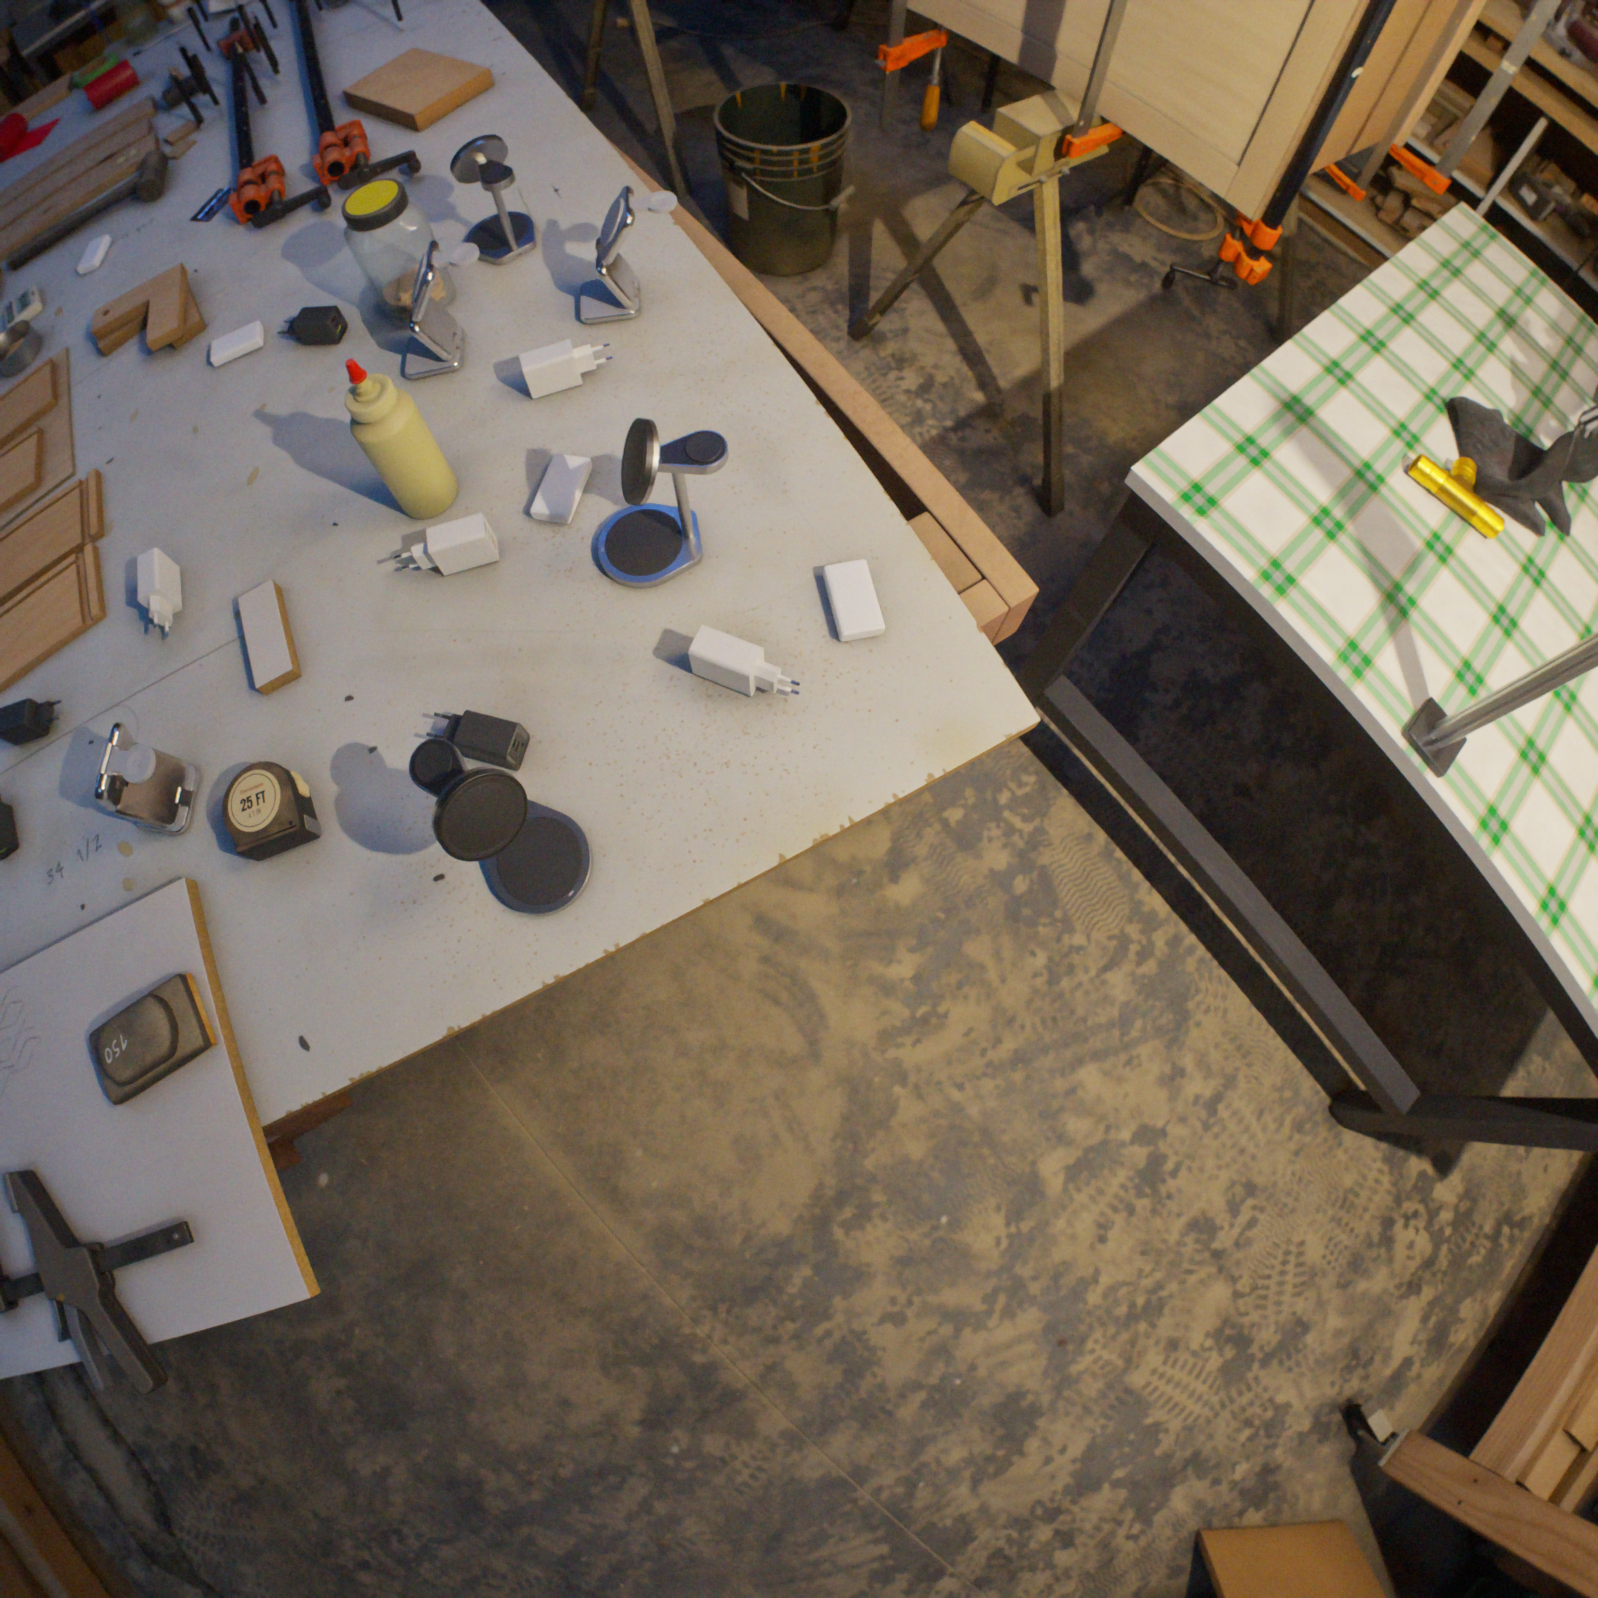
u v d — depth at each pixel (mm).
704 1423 1130
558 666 710
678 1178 1255
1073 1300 1177
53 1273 509
